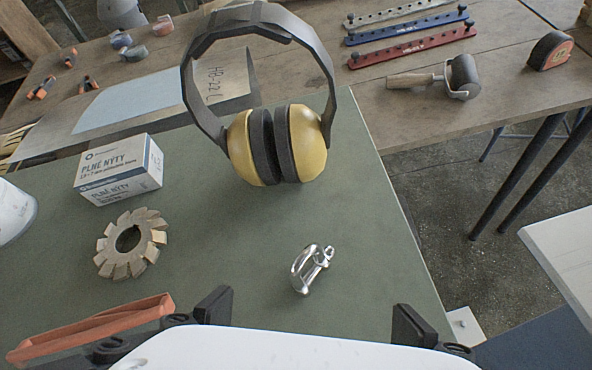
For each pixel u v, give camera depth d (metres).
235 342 0.081
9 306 0.335
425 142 0.624
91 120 0.587
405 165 1.535
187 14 1.138
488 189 1.381
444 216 1.347
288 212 0.340
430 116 0.644
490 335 1.068
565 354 0.346
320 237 0.316
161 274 0.325
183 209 0.369
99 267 0.335
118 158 0.375
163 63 0.965
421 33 0.813
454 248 1.261
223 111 0.768
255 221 0.341
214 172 0.393
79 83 0.992
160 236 0.340
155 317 0.261
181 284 0.314
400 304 0.150
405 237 0.300
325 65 0.238
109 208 0.391
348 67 0.785
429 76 0.669
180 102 0.560
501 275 1.170
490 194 1.366
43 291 0.338
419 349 0.091
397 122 0.650
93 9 3.532
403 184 1.475
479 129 0.619
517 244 1.224
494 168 1.436
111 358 0.096
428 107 0.659
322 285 0.288
